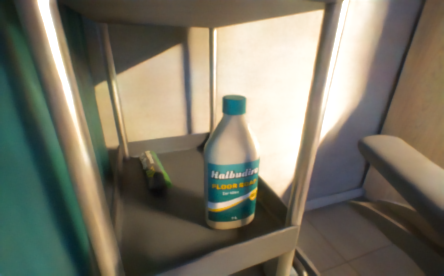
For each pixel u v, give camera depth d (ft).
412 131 3.193
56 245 0.809
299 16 2.441
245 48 2.376
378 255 3.067
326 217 3.733
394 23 2.931
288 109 2.895
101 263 0.793
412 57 3.083
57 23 0.507
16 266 0.773
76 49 1.281
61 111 0.559
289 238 1.173
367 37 2.871
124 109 2.201
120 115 1.914
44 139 0.706
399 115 3.333
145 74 2.139
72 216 0.850
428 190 0.533
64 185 0.803
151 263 1.120
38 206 0.729
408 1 2.867
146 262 1.125
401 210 0.729
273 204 1.428
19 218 0.719
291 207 1.134
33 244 0.769
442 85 2.809
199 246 1.218
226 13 1.021
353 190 4.099
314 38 2.613
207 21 1.391
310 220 3.663
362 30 2.801
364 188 4.046
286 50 2.550
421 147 3.110
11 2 0.614
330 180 3.805
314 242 3.255
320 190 3.820
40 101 0.704
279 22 2.390
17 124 0.618
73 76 0.567
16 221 0.718
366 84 3.197
